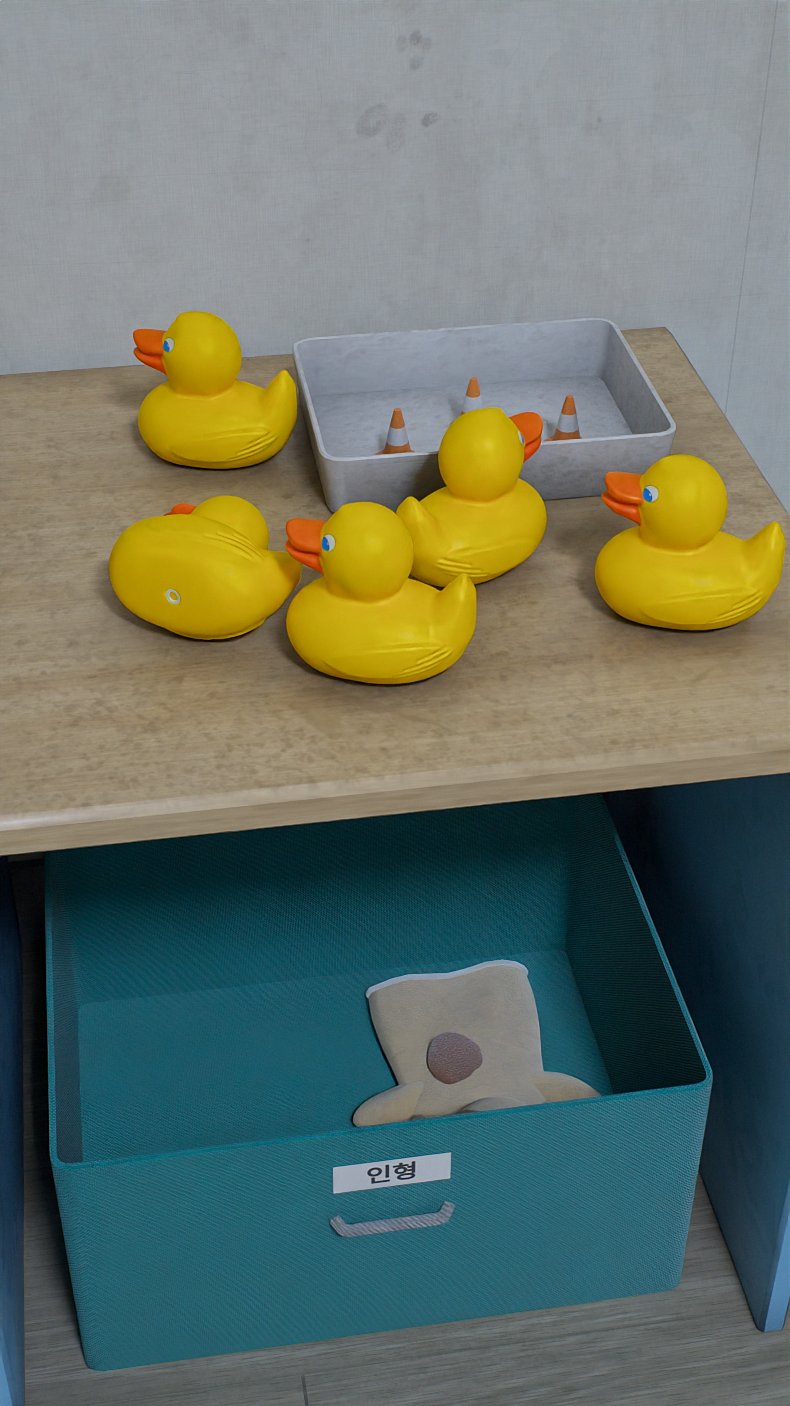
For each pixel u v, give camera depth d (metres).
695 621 0.904
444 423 1.092
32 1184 1.266
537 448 0.947
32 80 1.062
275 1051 1.358
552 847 1.376
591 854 1.325
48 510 1.019
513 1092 1.294
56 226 1.116
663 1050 1.178
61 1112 1.110
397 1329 1.173
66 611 0.940
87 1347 1.137
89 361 1.173
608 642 0.918
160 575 0.887
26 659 0.906
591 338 1.129
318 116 1.101
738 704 0.877
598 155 1.145
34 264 1.128
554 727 0.863
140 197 1.114
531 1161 1.092
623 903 1.245
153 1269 1.095
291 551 0.863
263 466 1.059
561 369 1.136
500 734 0.859
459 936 1.417
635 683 0.891
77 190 1.105
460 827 1.349
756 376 1.259
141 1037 1.369
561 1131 1.079
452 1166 1.083
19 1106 1.287
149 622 0.932
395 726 0.864
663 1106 1.081
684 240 1.189
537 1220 1.127
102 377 1.147
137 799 0.821
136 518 1.013
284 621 0.933
